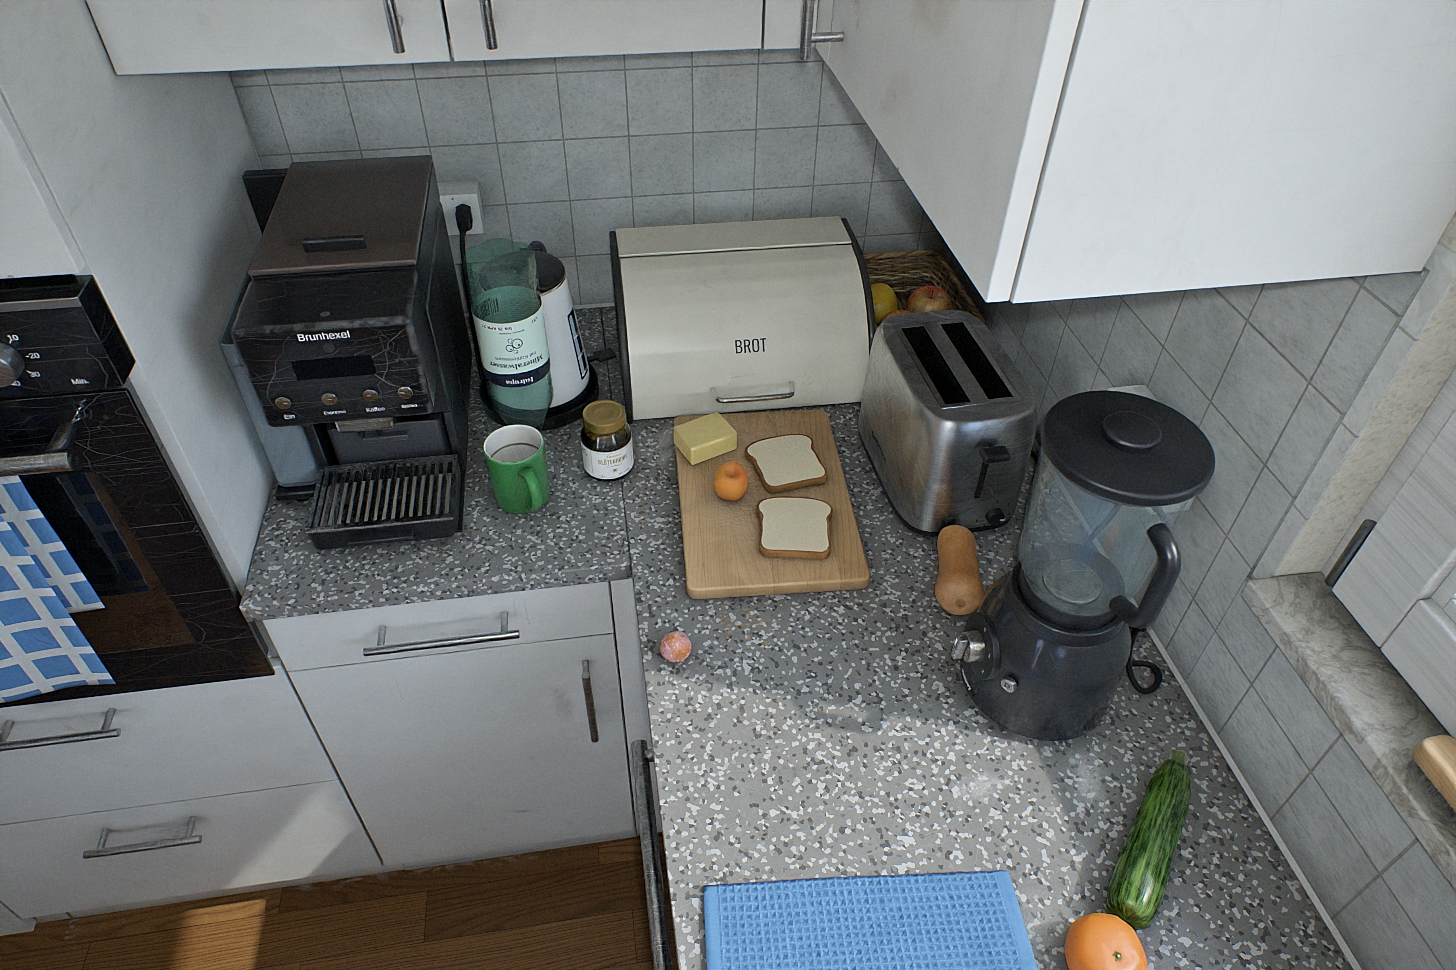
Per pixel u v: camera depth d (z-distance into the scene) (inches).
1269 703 37.34
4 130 30.84
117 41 37.63
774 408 57.07
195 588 44.66
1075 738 40.85
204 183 46.67
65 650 42.12
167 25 37.53
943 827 37.80
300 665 50.86
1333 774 34.30
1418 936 31.23
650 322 54.22
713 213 61.99
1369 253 27.75
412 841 64.97
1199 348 39.47
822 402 57.09
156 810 57.70
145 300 39.20
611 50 40.86
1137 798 38.83
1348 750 33.47
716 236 57.96
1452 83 24.39
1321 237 27.07
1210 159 24.76
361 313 40.49
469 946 68.46
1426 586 31.30
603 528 49.69
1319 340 32.92
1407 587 32.01
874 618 45.53
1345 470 33.12
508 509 50.10
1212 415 39.06
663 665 43.35
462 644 49.18
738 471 49.42
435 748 58.01
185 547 42.87
